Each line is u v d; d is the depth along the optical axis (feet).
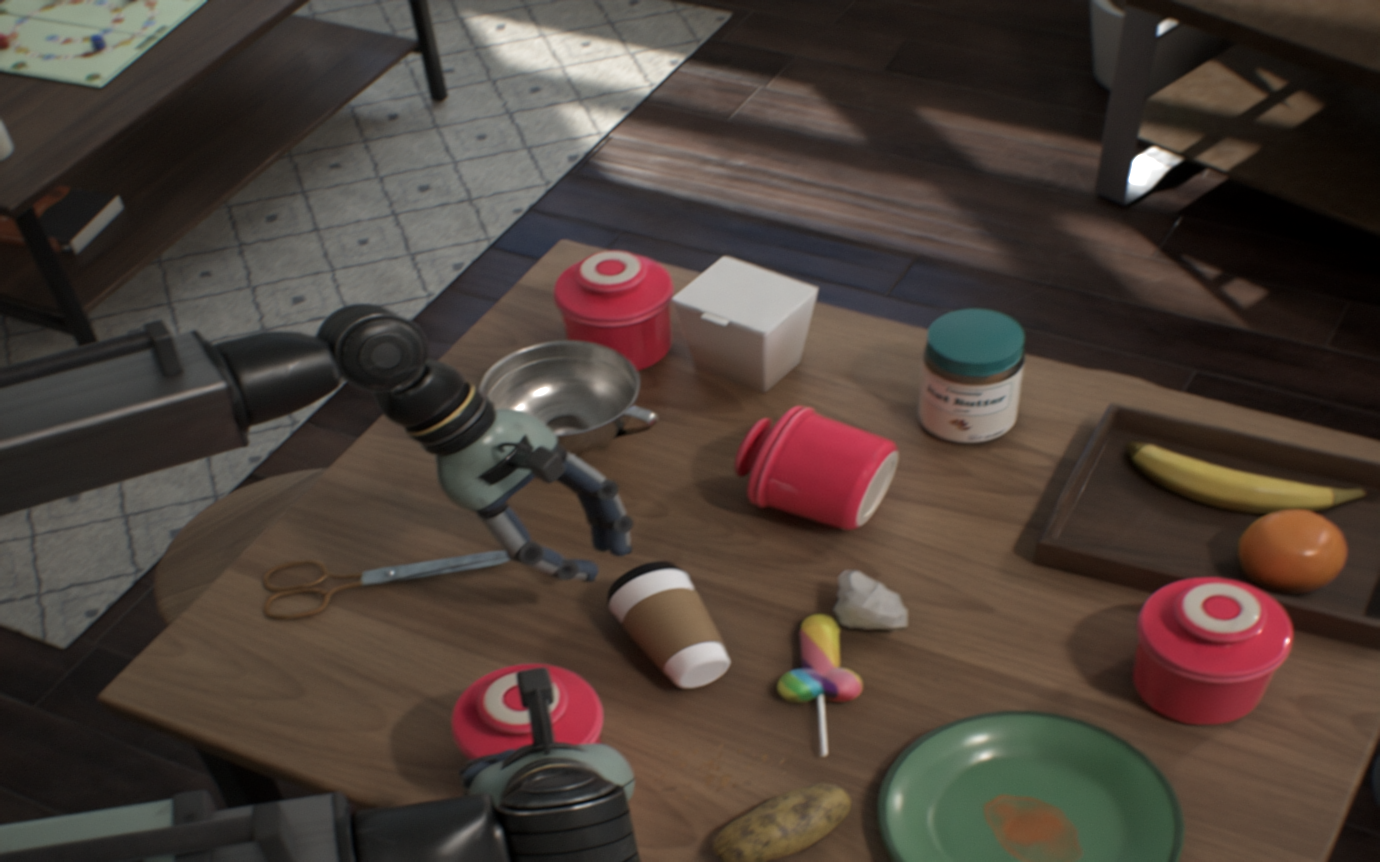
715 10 11.189
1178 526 4.723
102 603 7.987
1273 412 8.376
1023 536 4.754
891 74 10.585
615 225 9.725
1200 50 9.923
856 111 10.339
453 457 4.103
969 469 4.942
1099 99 10.263
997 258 9.311
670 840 4.158
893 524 4.815
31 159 8.128
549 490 4.992
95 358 3.650
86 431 3.670
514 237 9.709
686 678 4.384
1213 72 9.492
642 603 4.438
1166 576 4.504
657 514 4.899
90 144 8.183
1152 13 8.531
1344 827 6.780
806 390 5.212
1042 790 4.169
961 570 4.684
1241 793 4.146
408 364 3.928
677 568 4.522
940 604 4.607
